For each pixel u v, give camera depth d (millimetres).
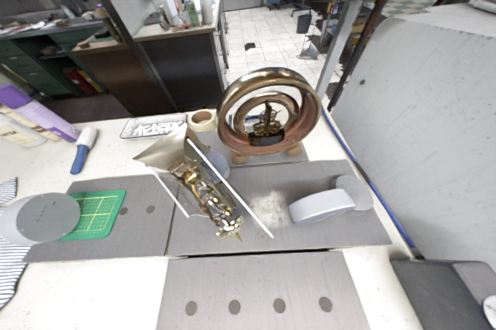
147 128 629
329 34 2721
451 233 329
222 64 1859
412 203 404
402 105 405
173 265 318
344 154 488
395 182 446
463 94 291
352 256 339
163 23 1546
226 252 323
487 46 257
